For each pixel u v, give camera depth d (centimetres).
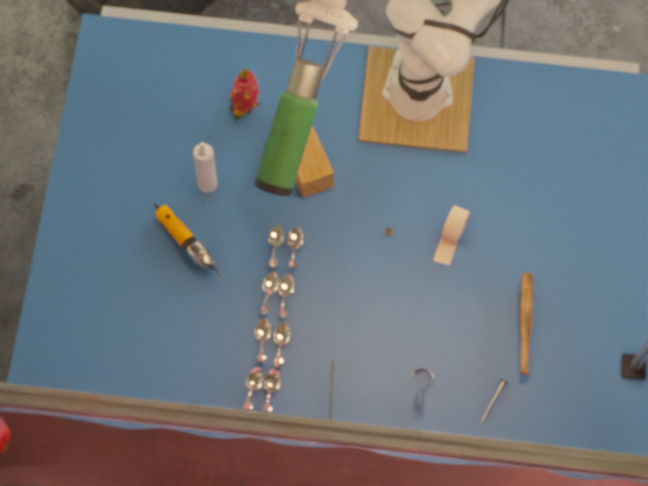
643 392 351.7
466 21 344.6
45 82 476.6
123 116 378.1
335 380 351.2
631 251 366.2
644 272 364.0
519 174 374.0
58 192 369.2
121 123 377.2
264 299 353.5
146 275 360.8
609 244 366.8
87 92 380.6
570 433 347.3
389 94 377.7
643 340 357.0
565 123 380.1
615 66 387.4
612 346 356.2
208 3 488.3
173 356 352.7
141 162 373.0
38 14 486.6
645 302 360.9
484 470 280.8
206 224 366.6
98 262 361.9
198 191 370.1
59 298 358.0
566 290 361.7
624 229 368.5
